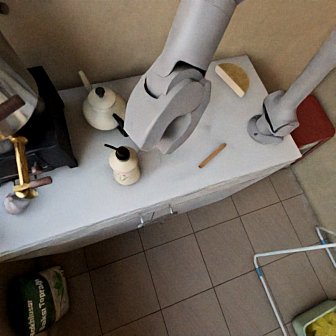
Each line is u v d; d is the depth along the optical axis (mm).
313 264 1432
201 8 244
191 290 1302
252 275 1368
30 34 501
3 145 424
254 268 1383
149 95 300
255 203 1523
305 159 1493
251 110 746
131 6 517
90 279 1262
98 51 601
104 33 558
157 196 614
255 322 1286
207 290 1312
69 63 607
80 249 1305
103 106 575
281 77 1079
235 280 1347
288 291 1362
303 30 802
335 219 1399
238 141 701
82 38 551
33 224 555
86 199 590
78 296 1227
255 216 1492
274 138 693
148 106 296
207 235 1415
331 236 1465
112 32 563
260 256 1410
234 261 1383
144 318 1230
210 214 1462
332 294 1385
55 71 616
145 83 321
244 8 627
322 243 1476
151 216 872
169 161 652
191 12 248
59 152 505
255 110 748
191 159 662
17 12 452
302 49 914
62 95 683
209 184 643
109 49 607
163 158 653
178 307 1266
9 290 959
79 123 659
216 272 1350
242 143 700
